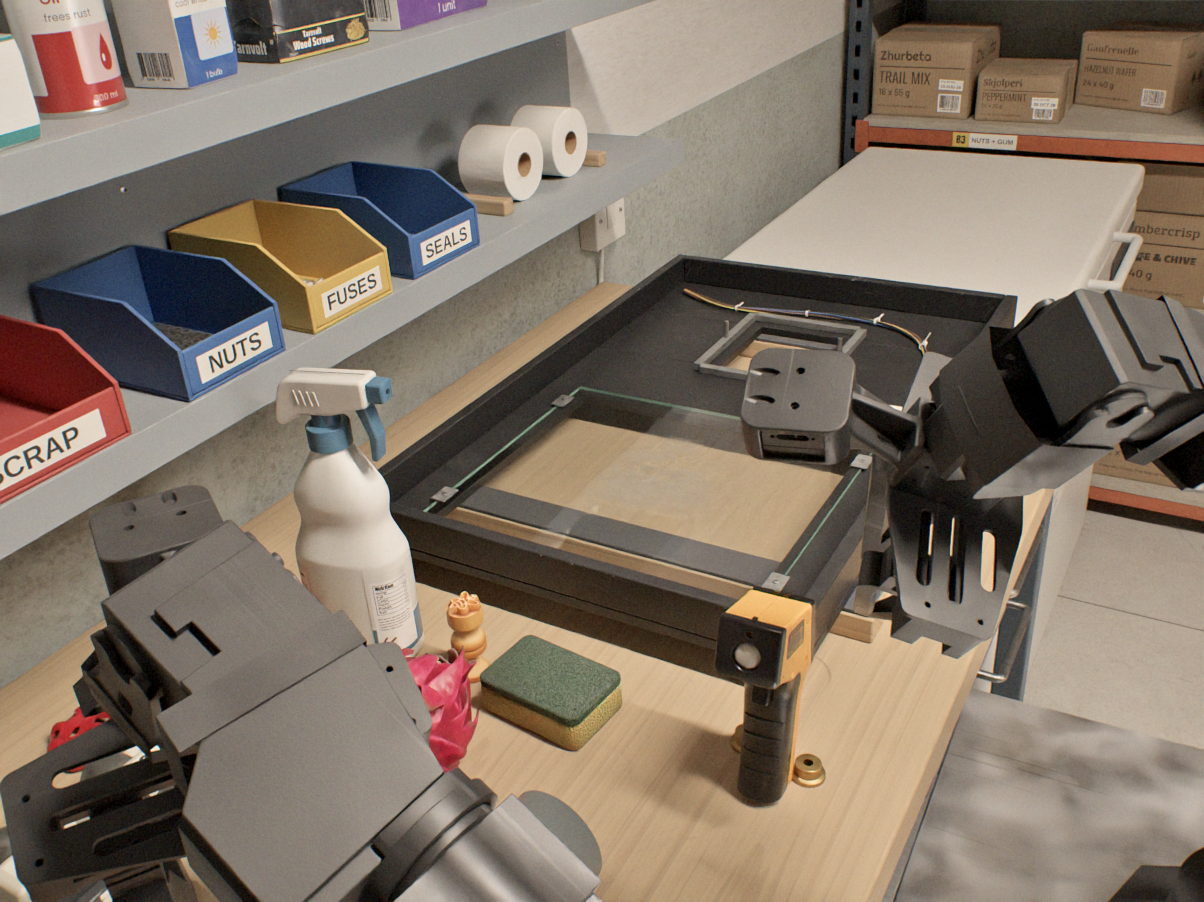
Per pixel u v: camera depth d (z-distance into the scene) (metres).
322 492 0.870
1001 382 0.447
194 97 0.832
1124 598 2.369
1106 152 2.271
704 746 0.832
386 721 0.308
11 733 0.900
